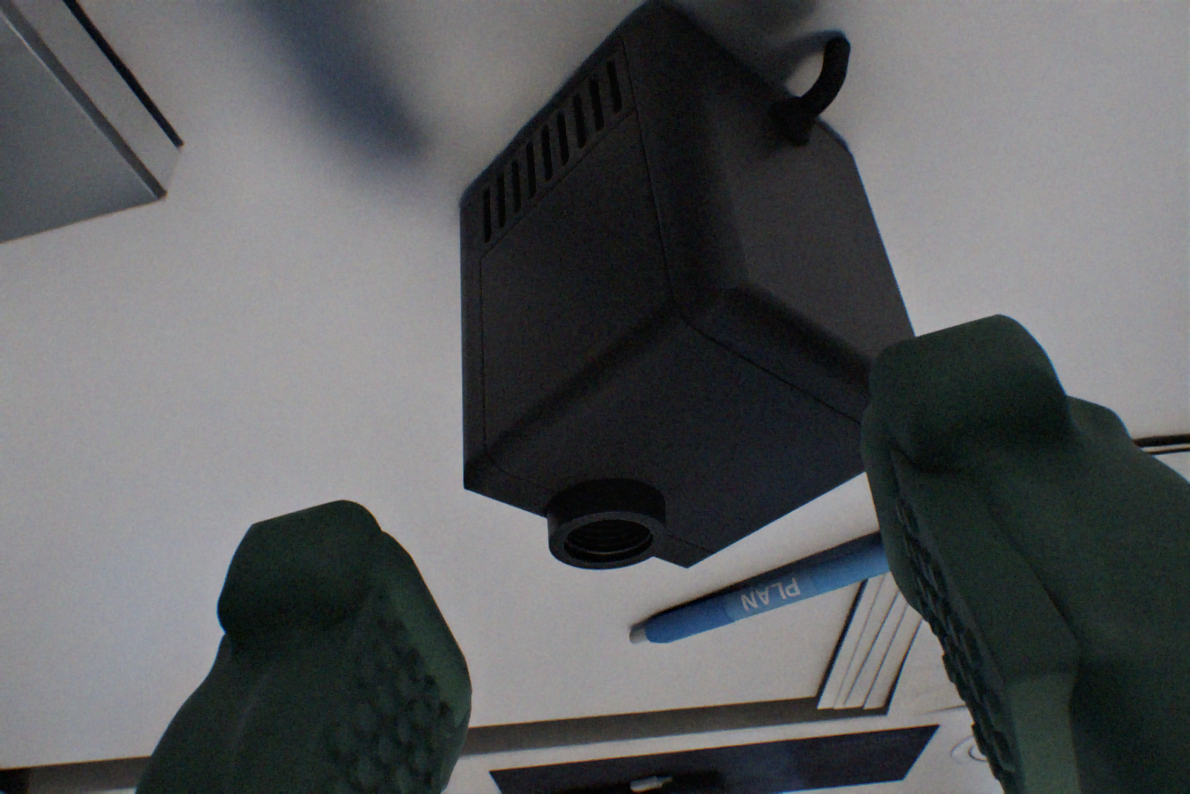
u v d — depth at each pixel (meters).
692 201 0.129
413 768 0.094
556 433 0.139
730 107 0.148
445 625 0.107
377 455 0.261
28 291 0.201
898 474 0.086
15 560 0.292
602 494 0.149
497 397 0.149
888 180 0.194
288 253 0.198
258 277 0.203
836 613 0.373
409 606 0.101
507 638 0.368
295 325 0.216
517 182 0.173
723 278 0.120
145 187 0.162
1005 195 0.200
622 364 0.129
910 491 0.082
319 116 0.172
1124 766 0.057
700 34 0.156
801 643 0.396
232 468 0.260
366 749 0.087
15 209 0.163
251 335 0.218
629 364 0.128
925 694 0.430
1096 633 0.062
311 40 0.160
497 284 0.162
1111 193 0.202
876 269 0.157
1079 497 0.076
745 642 0.390
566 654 0.386
